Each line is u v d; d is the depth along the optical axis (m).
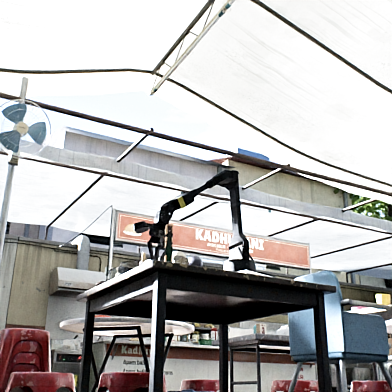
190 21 3.953
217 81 4.456
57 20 3.403
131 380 2.242
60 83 4.112
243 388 5.391
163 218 1.873
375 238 7.509
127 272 1.731
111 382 2.256
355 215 6.319
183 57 3.895
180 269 1.607
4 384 2.789
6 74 3.918
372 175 5.396
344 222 6.726
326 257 8.755
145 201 6.131
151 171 5.119
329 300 2.281
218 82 4.464
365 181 5.502
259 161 4.754
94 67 4.205
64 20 3.423
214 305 2.218
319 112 4.456
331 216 6.132
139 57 4.262
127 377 2.245
